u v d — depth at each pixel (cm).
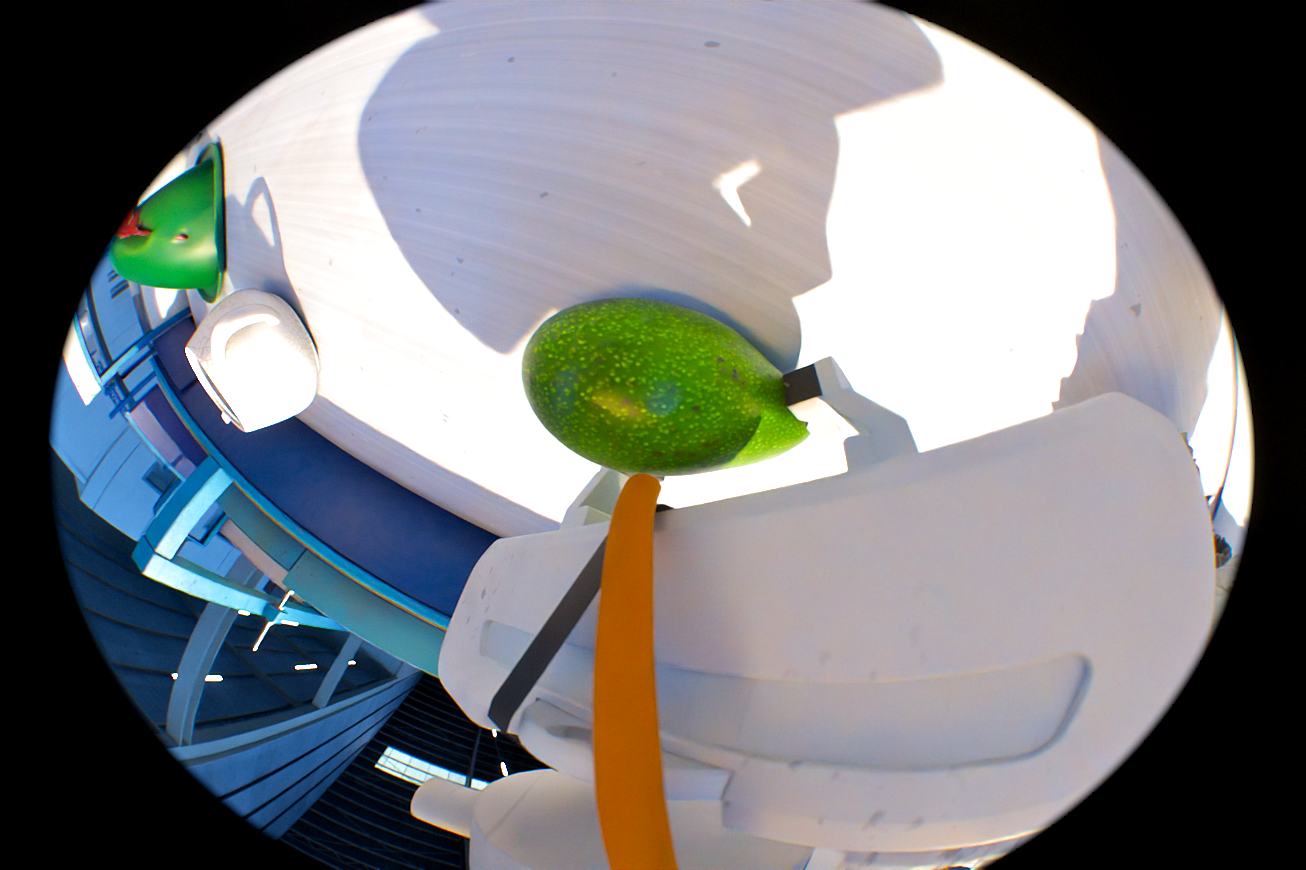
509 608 9.6
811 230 7.4
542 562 9.8
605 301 7.7
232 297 9.7
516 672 5.7
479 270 11.0
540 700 6.3
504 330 13.1
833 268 8.2
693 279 9.7
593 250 9.6
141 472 100.8
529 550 10.8
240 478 21.2
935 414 10.6
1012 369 8.0
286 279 12.6
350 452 29.0
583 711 5.4
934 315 8.0
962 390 9.5
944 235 5.9
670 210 8.0
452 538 30.3
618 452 8.2
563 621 6.4
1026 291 5.8
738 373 7.8
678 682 5.0
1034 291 5.7
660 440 7.8
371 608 42.9
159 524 11.6
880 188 5.6
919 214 5.8
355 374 18.3
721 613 5.2
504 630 9.6
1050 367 7.1
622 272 10.1
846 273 8.1
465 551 30.1
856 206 6.4
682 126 5.6
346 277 12.1
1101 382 6.1
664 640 5.5
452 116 5.3
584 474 19.4
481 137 6.3
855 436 6.2
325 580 41.4
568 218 8.8
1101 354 5.4
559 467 19.6
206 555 225.2
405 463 26.0
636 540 6.1
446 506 30.3
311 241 10.2
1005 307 6.6
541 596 8.9
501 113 5.4
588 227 9.0
